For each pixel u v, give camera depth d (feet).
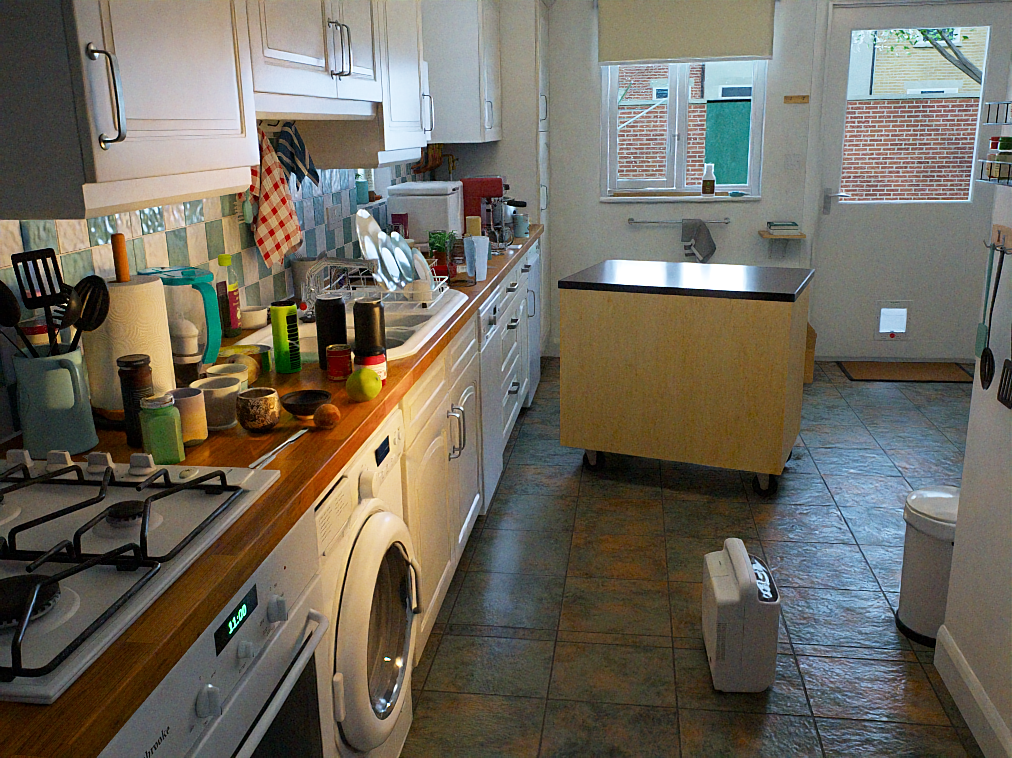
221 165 5.687
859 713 7.377
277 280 9.248
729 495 11.732
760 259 17.877
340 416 5.573
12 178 4.428
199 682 3.428
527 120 15.823
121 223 6.413
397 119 9.872
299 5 6.951
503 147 16.001
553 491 11.972
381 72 9.229
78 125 4.327
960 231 17.512
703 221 17.622
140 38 4.733
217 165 5.632
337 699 5.230
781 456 11.158
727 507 11.369
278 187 8.373
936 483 11.988
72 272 5.862
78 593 3.425
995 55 16.604
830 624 8.688
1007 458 6.659
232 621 3.698
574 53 17.349
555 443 13.777
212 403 5.268
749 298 10.847
